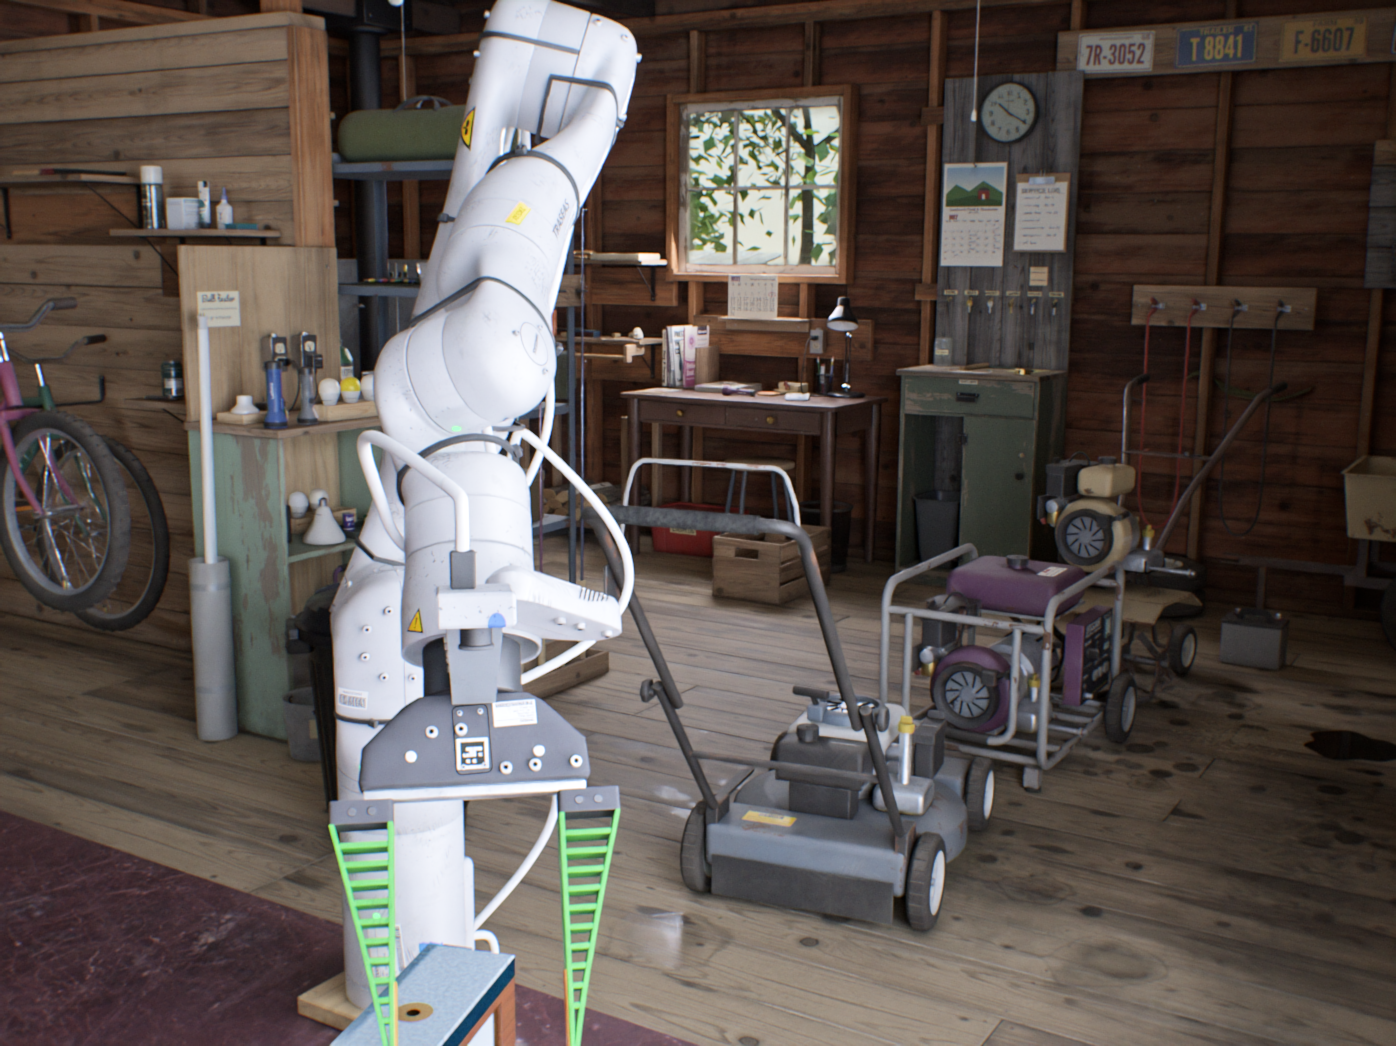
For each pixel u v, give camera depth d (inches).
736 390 262.23
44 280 207.73
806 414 249.72
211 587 163.93
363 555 43.57
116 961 47.59
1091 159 241.93
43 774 155.97
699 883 126.07
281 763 159.83
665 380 276.36
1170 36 228.58
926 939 119.91
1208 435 238.04
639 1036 43.27
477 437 31.97
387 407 32.86
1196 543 239.05
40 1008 44.62
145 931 49.70
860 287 266.83
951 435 256.69
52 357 192.54
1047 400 237.07
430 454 31.83
